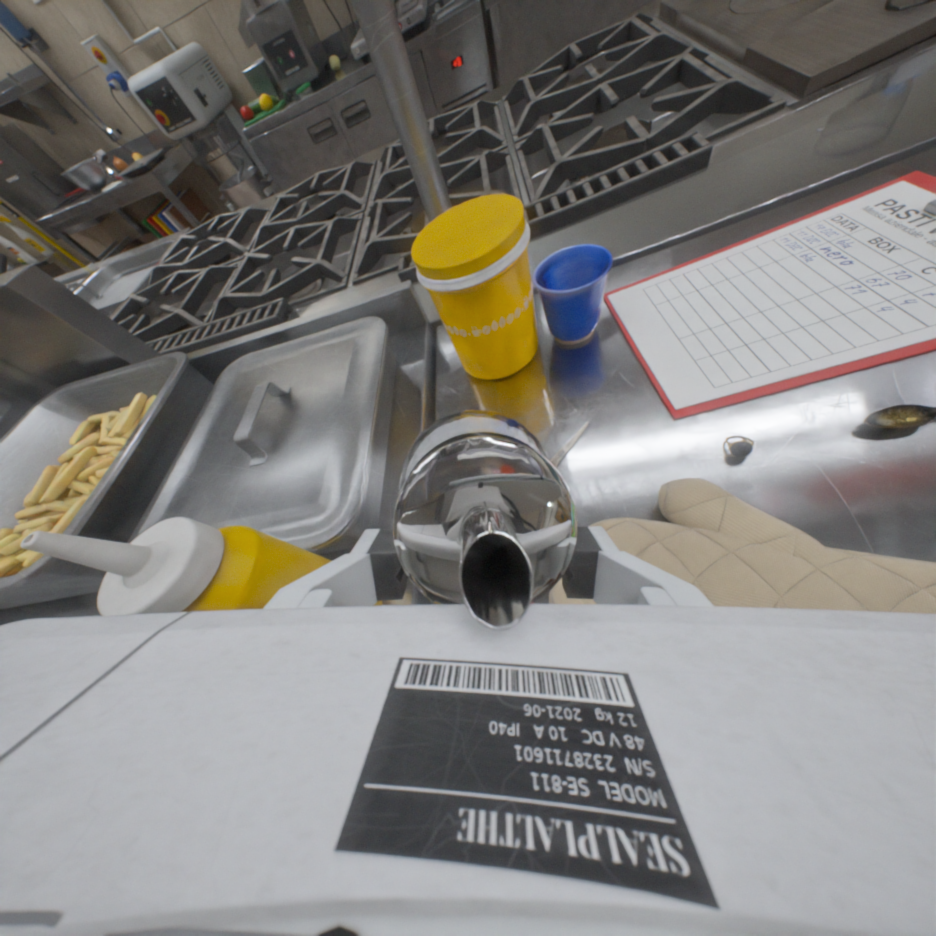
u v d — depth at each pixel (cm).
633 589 9.0
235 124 250.6
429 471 8.6
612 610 6.6
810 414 30.4
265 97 208.3
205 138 249.2
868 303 33.7
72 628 6.7
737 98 59.2
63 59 243.6
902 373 30.0
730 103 59.9
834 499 26.7
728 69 66.8
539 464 8.7
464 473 8.5
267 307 75.0
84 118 264.2
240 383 46.1
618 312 43.3
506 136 88.5
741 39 67.7
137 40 234.6
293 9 199.3
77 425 55.4
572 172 65.3
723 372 34.5
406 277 64.6
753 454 30.0
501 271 32.4
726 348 35.8
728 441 30.7
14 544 41.5
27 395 54.7
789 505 27.3
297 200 108.7
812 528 26.2
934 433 27.2
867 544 24.9
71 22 232.3
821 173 44.3
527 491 8.5
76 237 324.0
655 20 92.2
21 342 50.7
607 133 71.3
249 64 242.4
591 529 11.1
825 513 26.4
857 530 25.4
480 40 192.1
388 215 85.7
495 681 5.2
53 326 48.7
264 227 102.5
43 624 6.9
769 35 64.9
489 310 35.5
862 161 43.1
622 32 88.3
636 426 34.8
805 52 58.3
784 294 37.0
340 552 35.6
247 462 36.8
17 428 50.3
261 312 74.3
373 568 10.3
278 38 201.0
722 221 45.9
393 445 41.3
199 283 93.2
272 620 6.5
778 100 56.8
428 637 6.0
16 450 49.6
